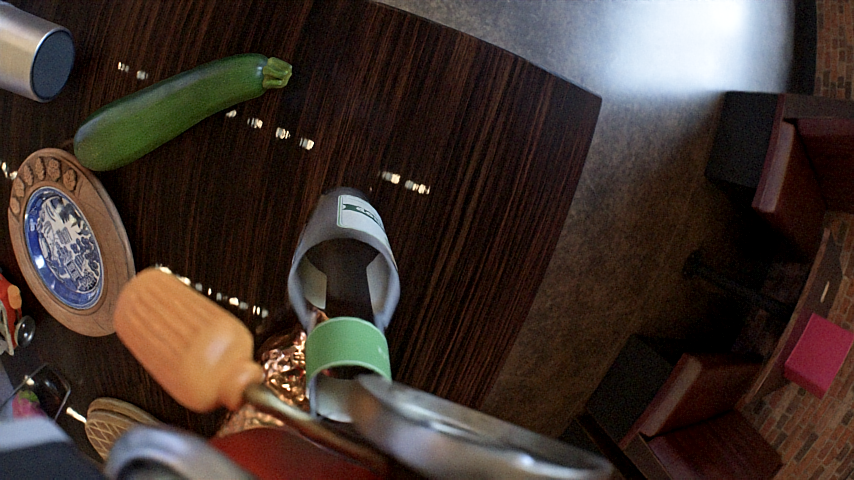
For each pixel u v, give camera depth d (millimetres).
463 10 1027
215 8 233
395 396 65
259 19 245
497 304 342
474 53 291
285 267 285
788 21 1546
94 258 224
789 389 1106
